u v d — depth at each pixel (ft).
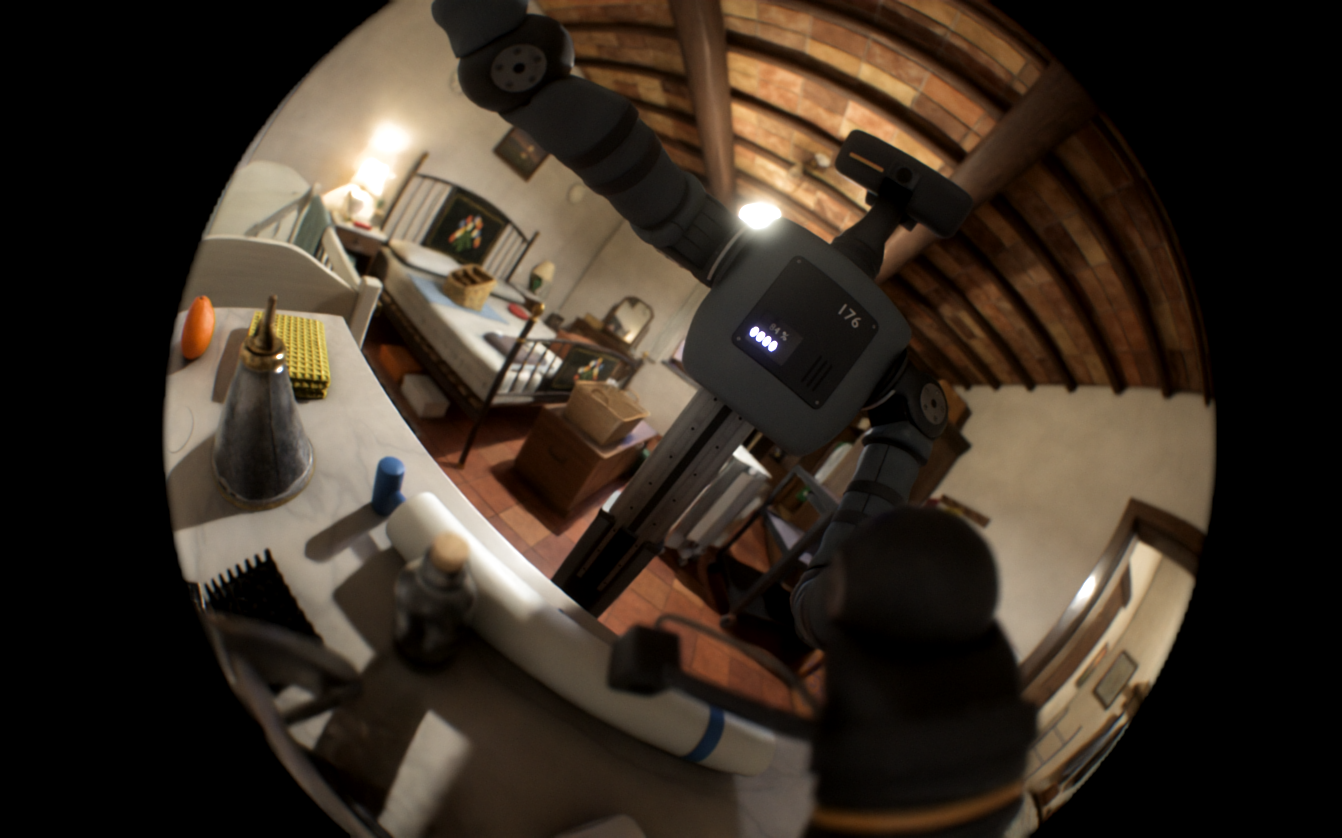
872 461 1.076
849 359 1.002
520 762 0.312
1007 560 3.954
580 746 0.406
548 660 0.449
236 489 0.177
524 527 4.688
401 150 3.532
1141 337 1.445
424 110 3.151
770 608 6.246
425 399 4.704
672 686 0.287
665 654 0.326
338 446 0.513
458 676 0.381
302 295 0.776
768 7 1.862
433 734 0.257
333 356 0.664
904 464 1.008
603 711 0.442
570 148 0.544
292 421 0.326
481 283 5.663
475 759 0.268
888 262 5.748
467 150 5.049
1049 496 3.684
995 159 1.837
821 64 2.688
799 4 1.521
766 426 1.068
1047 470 4.000
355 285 1.186
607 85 5.702
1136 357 1.750
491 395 4.309
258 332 0.204
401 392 4.770
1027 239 2.732
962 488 6.367
